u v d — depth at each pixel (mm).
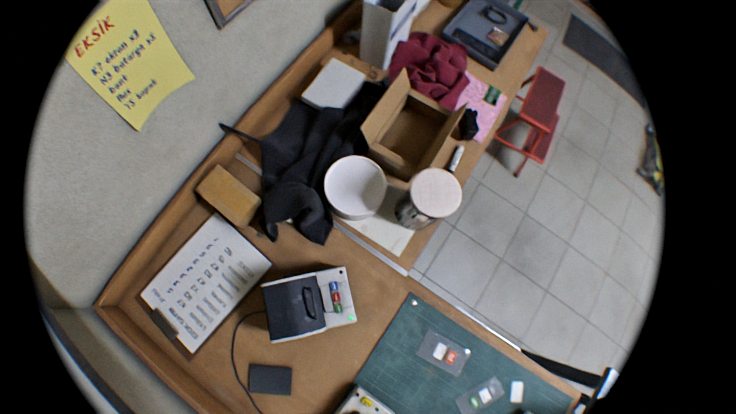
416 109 804
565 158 1705
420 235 724
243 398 627
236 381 636
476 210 1617
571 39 1964
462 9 874
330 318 601
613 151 1726
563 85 1291
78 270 527
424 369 643
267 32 626
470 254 1556
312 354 654
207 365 644
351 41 864
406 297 687
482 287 1512
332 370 646
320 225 719
